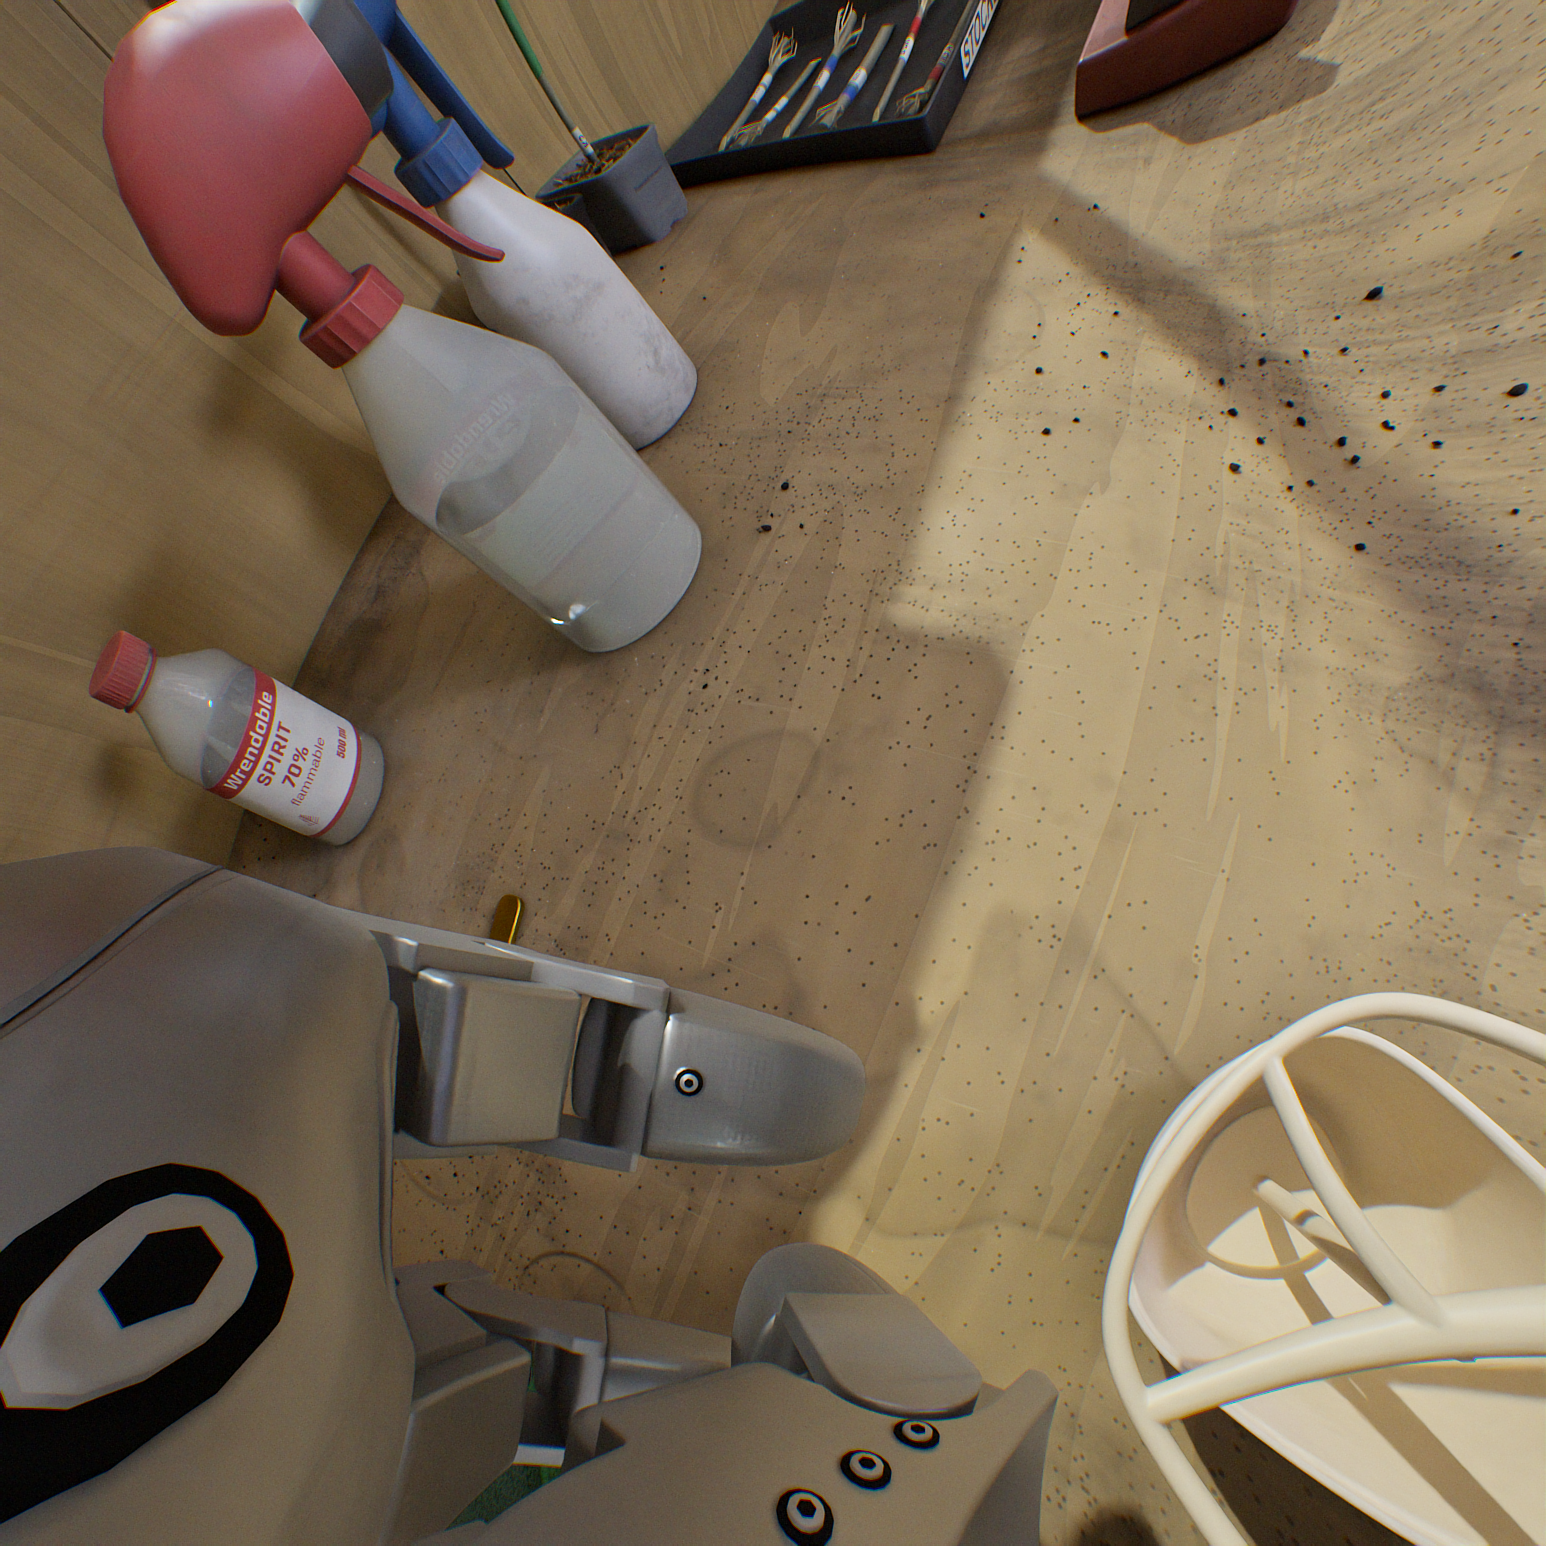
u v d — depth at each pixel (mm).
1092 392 324
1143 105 383
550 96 426
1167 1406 102
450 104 275
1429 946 195
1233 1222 186
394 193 195
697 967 311
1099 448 313
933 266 398
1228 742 254
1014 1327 213
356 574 528
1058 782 277
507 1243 301
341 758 396
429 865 390
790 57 598
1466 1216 151
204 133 162
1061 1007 251
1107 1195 220
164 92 158
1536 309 247
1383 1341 95
